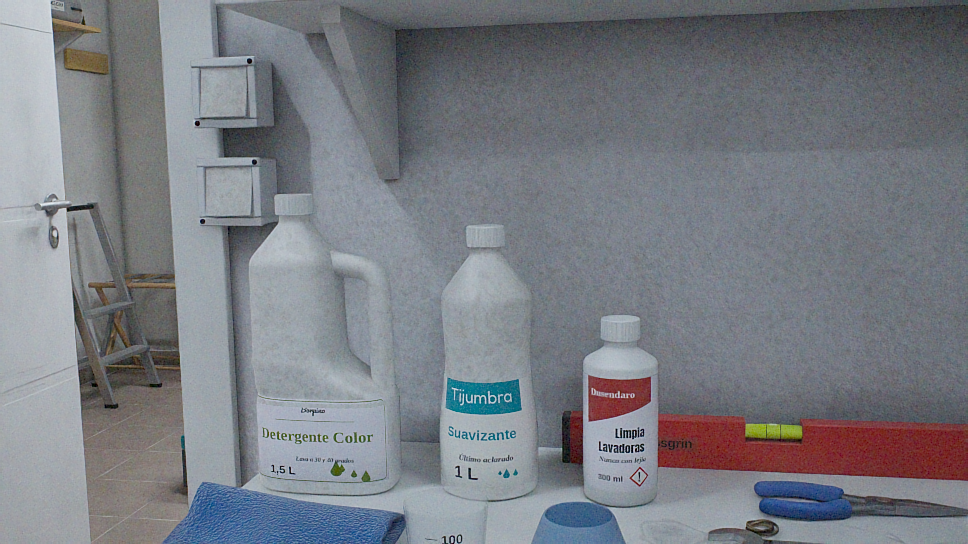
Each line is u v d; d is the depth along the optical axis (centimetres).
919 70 86.6
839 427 87.1
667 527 76.4
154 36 503.8
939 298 88.8
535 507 81.2
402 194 97.3
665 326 94.0
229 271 101.6
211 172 96.3
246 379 103.3
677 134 91.3
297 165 99.0
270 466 85.8
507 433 82.0
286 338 83.5
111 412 431.4
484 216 96.0
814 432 87.6
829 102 88.4
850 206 89.2
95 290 497.2
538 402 97.4
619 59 91.5
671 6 82.8
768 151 90.0
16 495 215.3
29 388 219.9
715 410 94.1
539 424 97.7
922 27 86.0
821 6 84.4
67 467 234.3
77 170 481.2
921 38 86.2
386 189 97.5
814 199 89.7
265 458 86.0
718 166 91.0
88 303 491.2
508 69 93.6
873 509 77.7
